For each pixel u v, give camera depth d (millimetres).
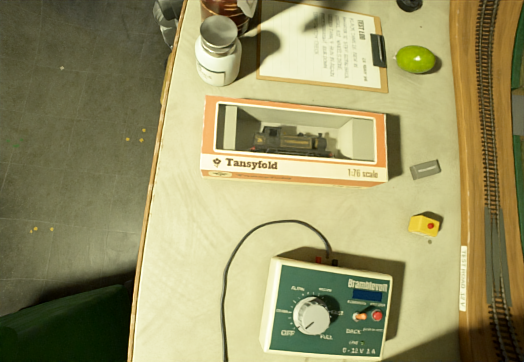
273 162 361
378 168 382
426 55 432
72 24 1259
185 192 398
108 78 1246
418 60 438
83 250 1123
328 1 485
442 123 481
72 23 1260
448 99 492
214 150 352
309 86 452
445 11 525
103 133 1207
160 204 390
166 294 373
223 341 371
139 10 1320
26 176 1129
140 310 365
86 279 1107
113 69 1256
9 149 1136
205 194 401
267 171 358
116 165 1195
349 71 463
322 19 472
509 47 508
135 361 353
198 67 401
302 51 455
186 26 437
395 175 451
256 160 358
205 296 380
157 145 402
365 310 357
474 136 467
